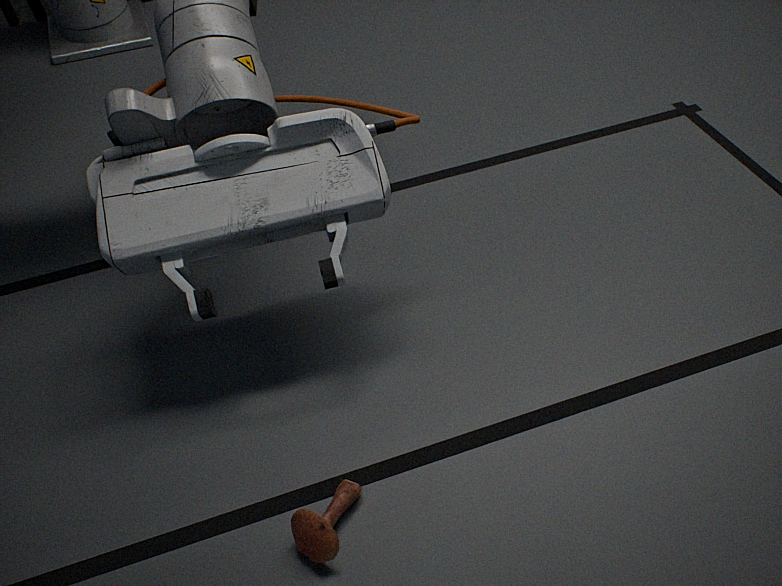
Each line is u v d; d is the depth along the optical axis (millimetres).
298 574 447
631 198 683
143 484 492
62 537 467
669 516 467
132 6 957
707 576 440
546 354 559
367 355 563
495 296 602
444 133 762
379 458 501
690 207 673
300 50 889
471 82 829
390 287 612
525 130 763
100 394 544
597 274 616
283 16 951
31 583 447
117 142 501
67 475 498
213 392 542
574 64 851
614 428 513
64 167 738
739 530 460
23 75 864
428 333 576
